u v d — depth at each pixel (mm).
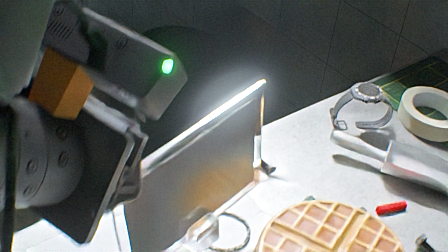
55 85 346
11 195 258
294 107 1888
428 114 1052
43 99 349
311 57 1750
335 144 939
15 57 283
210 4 2047
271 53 1886
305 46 1754
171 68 326
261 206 855
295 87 1852
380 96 959
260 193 875
